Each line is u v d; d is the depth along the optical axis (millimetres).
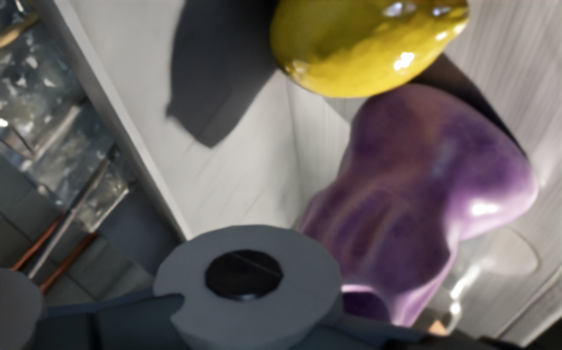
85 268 1168
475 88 246
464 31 226
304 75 223
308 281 68
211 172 306
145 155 222
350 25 197
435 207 250
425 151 253
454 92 256
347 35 198
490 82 237
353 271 240
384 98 271
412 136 260
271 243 76
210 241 79
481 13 214
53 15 165
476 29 222
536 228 290
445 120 251
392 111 268
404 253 244
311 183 436
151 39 218
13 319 71
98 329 68
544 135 239
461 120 248
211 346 63
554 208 270
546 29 201
